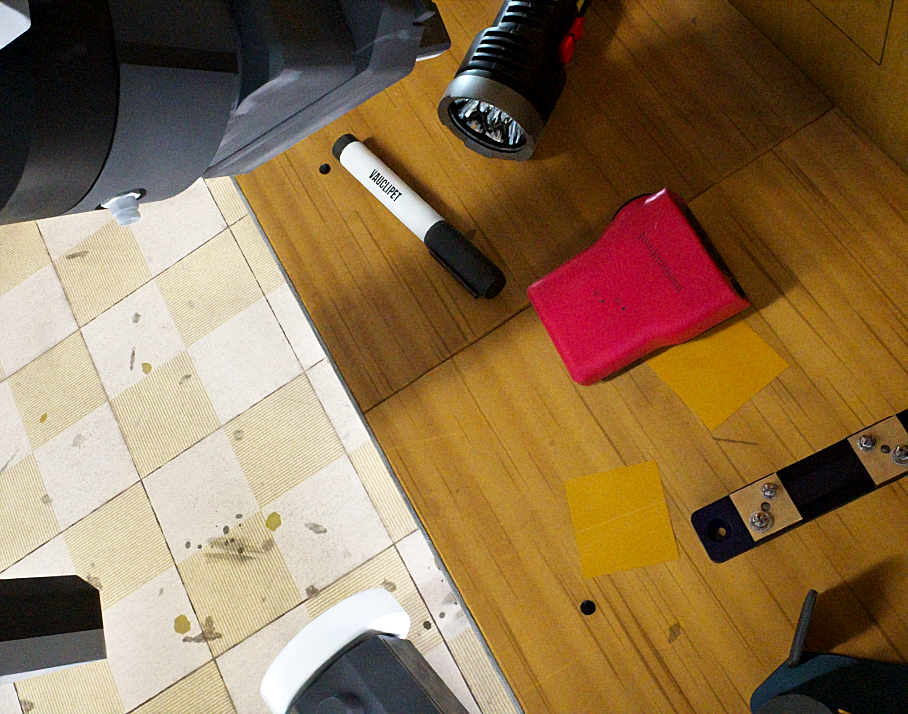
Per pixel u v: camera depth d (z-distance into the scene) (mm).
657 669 431
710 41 521
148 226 1633
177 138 267
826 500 425
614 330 454
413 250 535
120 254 1631
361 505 1364
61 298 1639
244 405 1470
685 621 434
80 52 230
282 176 577
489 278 496
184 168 280
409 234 538
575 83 537
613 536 454
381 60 315
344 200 558
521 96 488
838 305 458
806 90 496
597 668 439
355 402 517
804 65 489
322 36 302
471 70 495
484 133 531
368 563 1334
